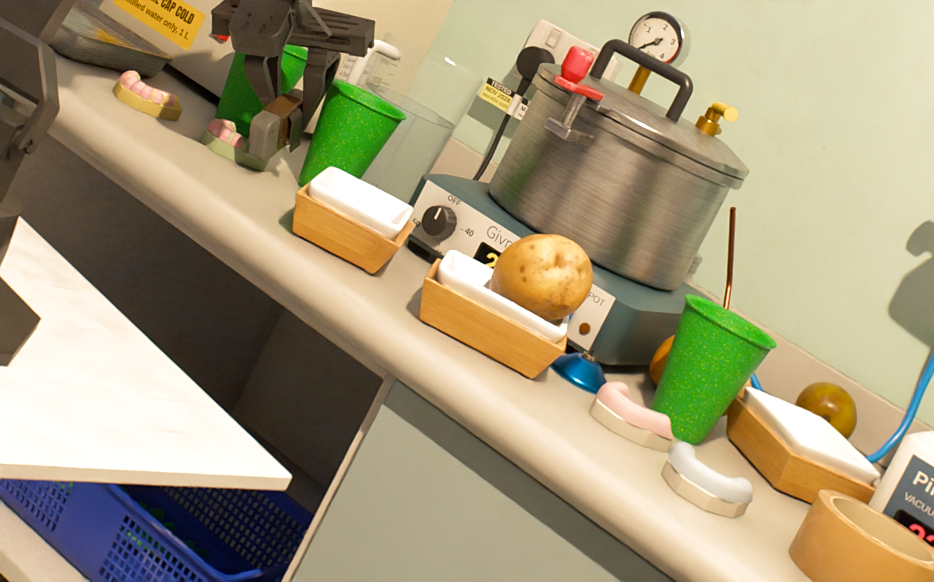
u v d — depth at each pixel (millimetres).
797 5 1757
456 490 1195
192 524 1640
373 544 1220
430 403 1221
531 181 1480
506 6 1937
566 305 1264
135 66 1660
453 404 1186
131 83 1523
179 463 1011
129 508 1428
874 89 1697
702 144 1460
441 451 1207
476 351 1271
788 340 1679
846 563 1103
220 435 1087
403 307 1293
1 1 1062
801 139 1725
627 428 1237
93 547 1443
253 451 1088
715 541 1095
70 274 1253
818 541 1122
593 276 1409
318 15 1494
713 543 1088
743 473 1310
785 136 1735
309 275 1275
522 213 1476
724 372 1298
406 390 1232
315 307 1263
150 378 1125
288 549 1587
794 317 1691
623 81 1842
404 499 1214
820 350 1670
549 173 1469
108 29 1727
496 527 1173
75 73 1542
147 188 1372
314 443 1945
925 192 1650
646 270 1463
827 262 1685
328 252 1347
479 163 1895
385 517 1219
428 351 1214
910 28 1691
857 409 1625
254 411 1997
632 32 1604
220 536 1661
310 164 1536
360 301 1254
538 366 1260
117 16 1811
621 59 1848
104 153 1401
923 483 1211
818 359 1656
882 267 1656
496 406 1174
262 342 1999
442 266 1271
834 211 1692
